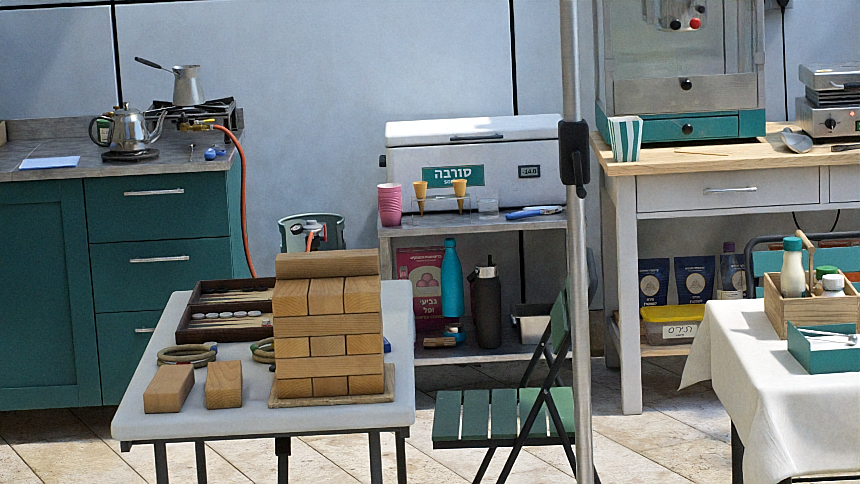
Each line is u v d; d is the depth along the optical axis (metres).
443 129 6.488
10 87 6.743
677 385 6.582
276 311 3.962
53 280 6.203
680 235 6.880
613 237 6.729
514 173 6.480
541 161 6.473
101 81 6.743
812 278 4.298
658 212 6.159
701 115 6.316
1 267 6.192
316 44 6.726
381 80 6.754
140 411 4.009
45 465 6.089
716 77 6.287
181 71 6.454
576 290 4.230
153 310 6.223
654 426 6.168
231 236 6.203
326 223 6.727
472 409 4.899
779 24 6.732
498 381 6.737
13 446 6.292
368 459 5.992
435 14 6.710
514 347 6.488
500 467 5.860
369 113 6.777
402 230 6.309
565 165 4.150
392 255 6.881
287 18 6.707
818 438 3.952
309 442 6.182
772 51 6.751
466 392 5.043
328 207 6.843
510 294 6.915
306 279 4.089
